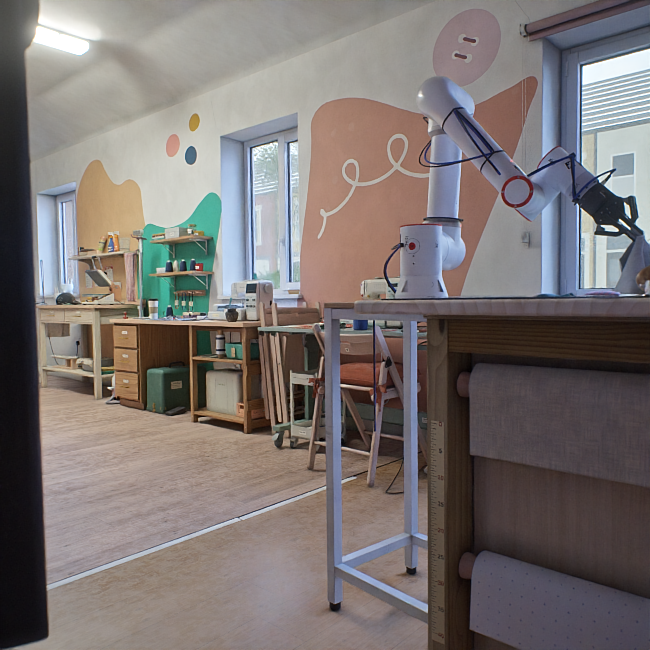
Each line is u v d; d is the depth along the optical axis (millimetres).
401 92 3761
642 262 1402
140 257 5522
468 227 3486
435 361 1099
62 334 6580
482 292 3443
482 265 3436
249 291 4229
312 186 4310
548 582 1007
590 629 944
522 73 3162
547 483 1067
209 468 3229
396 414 3466
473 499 1249
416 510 1961
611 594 952
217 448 3662
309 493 2785
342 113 4092
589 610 949
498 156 1513
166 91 5324
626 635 909
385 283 3402
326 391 1722
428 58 3619
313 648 1555
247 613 1732
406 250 1639
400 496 2737
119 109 5839
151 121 5683
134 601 1809
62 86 5736
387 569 2002
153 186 5706
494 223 3376
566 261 3344
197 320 4460
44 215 7584
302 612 1734
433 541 1118
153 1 4143
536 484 1081
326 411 1726
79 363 6518
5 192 409
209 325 4216
